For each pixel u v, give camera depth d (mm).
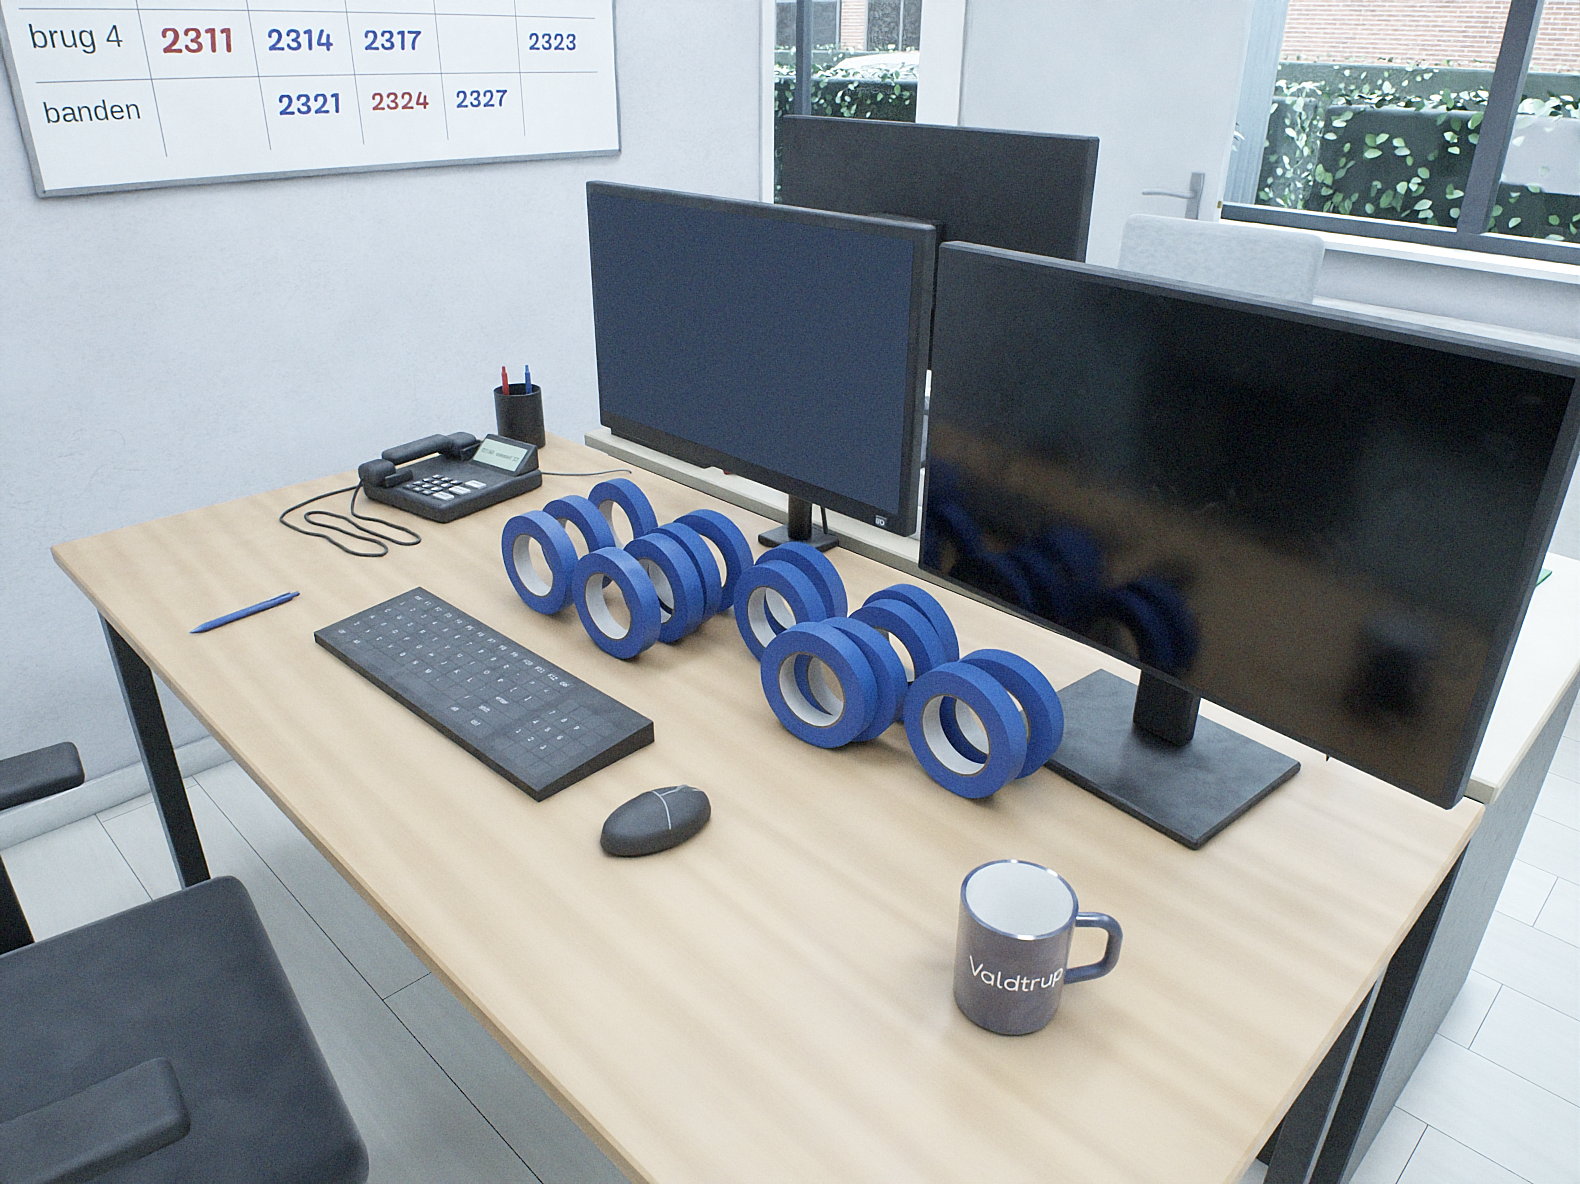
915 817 998
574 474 1781
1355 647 852
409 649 1226
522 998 799
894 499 1226
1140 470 959
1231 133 2811
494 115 2276
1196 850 961
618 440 1947
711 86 2660
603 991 807
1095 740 1093
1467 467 752
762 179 2858
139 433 1999
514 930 861
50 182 1762
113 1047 1043
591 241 1470
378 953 1834
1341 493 827
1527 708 1179
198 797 2206
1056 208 1360
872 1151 690
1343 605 850
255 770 1049
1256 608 910
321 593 1387
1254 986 818
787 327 1260
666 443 1490
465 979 814
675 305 1388
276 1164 937
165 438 2035
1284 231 2250
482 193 2330
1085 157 1311
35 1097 988
